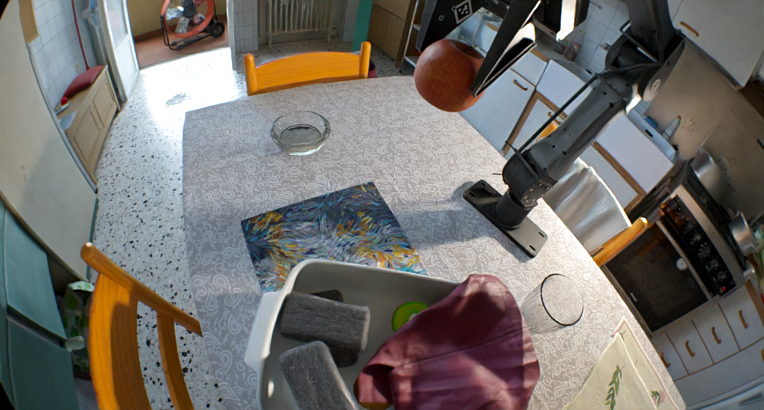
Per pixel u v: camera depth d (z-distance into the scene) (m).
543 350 0.367
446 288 0.362
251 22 2.230
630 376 0.332
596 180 0.621
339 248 0.418
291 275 0.312
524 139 1.698
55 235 0.571
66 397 0.240
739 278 0.549
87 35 1.125
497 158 0.657
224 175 0.457
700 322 0.758
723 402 0.494
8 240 0.246
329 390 0.232
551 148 0.391
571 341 0.382
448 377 0.278
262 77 0.680
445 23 0.212
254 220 0.414
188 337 0.836
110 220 1.004
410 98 0.758
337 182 0.504
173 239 1.076
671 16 0.715
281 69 0.704
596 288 0.463
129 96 1.676
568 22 0.162
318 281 0.359
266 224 0.415
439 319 0.325
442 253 0.452
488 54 0.174
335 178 0.509
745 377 0.425
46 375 0.205
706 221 0.703
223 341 0.287
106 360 0.184
